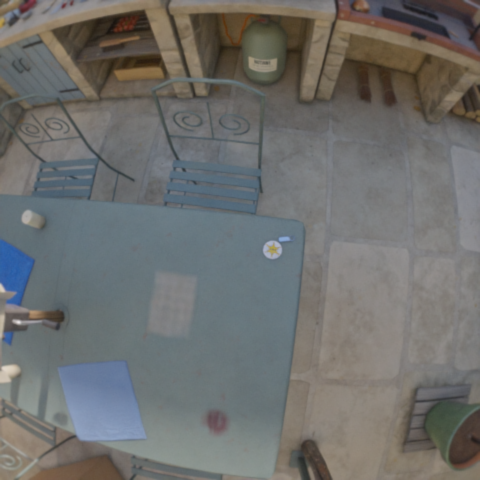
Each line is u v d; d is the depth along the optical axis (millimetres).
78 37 1418
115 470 1322
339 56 1408
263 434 746
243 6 1074
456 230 1612
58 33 1224
